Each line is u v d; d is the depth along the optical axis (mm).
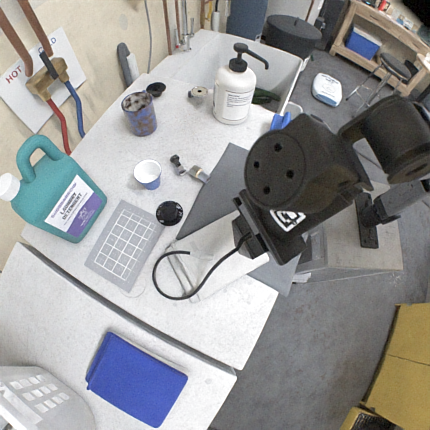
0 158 426
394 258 508
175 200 486
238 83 403
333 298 1304
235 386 1196
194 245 430
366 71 1967
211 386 389
